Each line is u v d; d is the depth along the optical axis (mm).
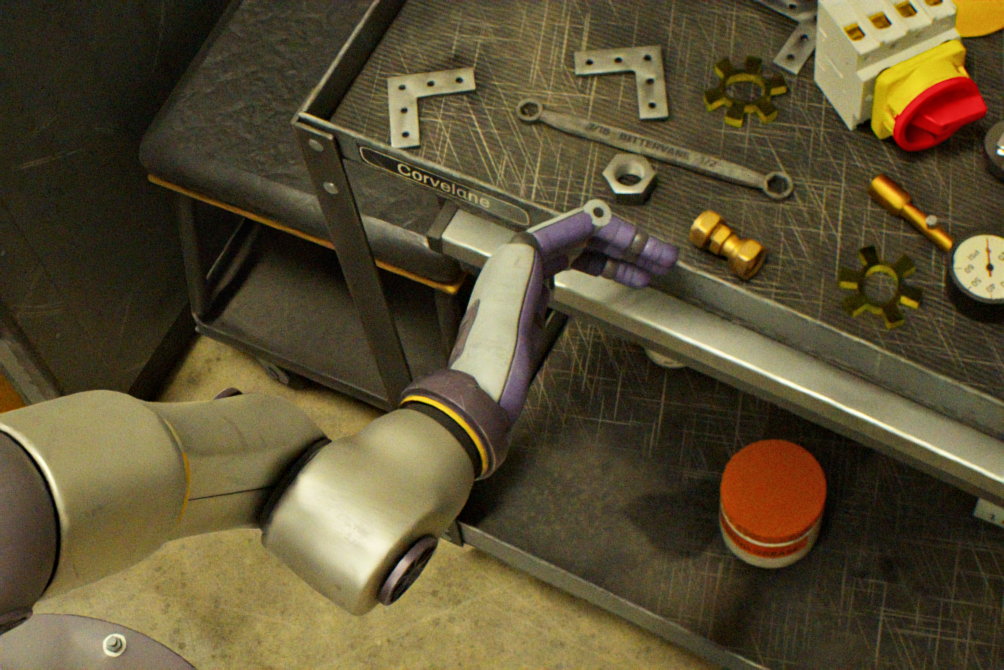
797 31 1192
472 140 1232
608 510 1855
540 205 1160
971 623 1698
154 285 2076
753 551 1753
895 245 1115
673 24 1227
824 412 1110
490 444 974
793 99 1178
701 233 1134
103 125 1847
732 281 1137
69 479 749
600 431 1892
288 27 1840
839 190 1142
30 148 1758
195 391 2205
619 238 1042
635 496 1853
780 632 1752
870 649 1718
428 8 1287
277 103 1805
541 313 1079
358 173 1746
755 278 1134
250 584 2085
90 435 769
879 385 1093
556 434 1904
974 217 1107
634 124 1203
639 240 1042
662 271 1066
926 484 1768
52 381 1978
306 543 944
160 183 1876
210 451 841
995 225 1101
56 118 1772
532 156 1214
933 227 1091
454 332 1816
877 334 1095
